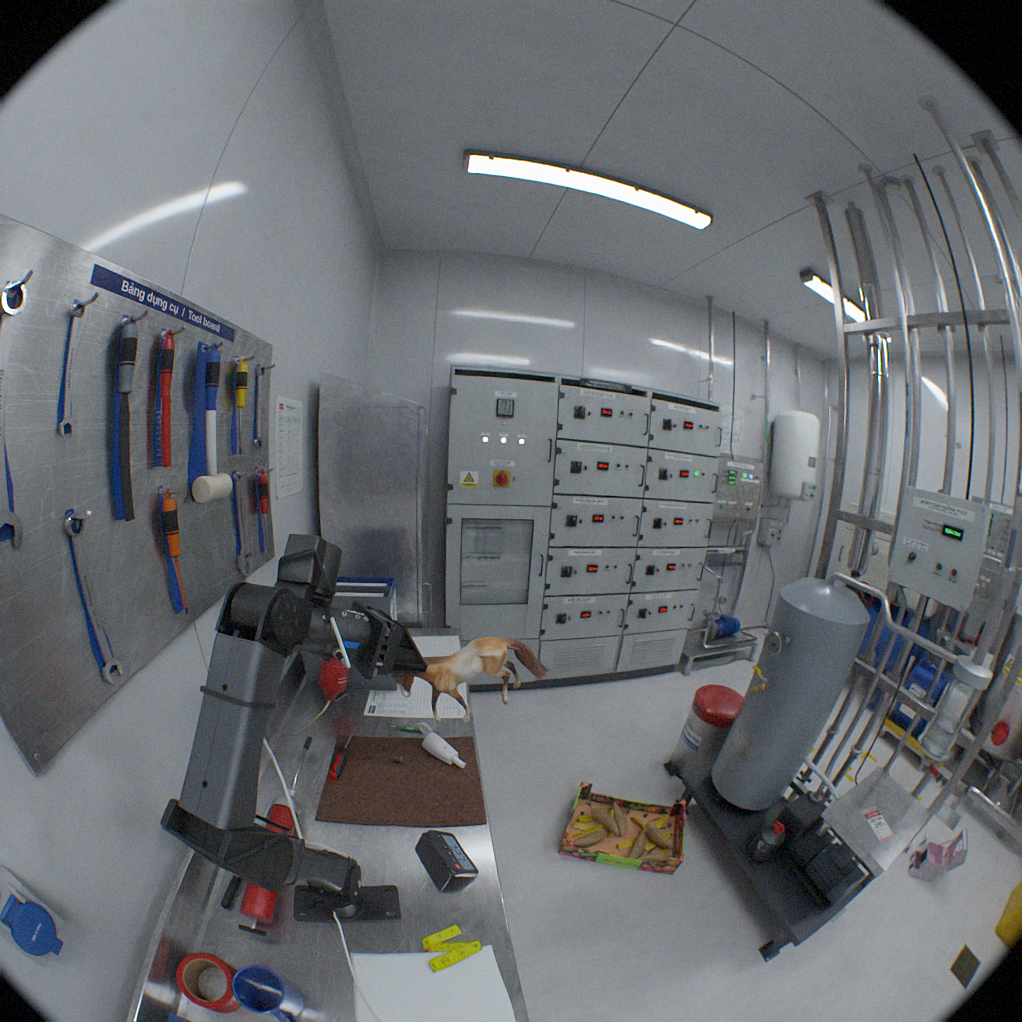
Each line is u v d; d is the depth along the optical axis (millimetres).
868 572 1960
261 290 719
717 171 899
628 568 2298
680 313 2386
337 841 533
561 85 624
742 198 1016
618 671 2528
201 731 228
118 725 319
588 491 2131
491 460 2007
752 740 1057
